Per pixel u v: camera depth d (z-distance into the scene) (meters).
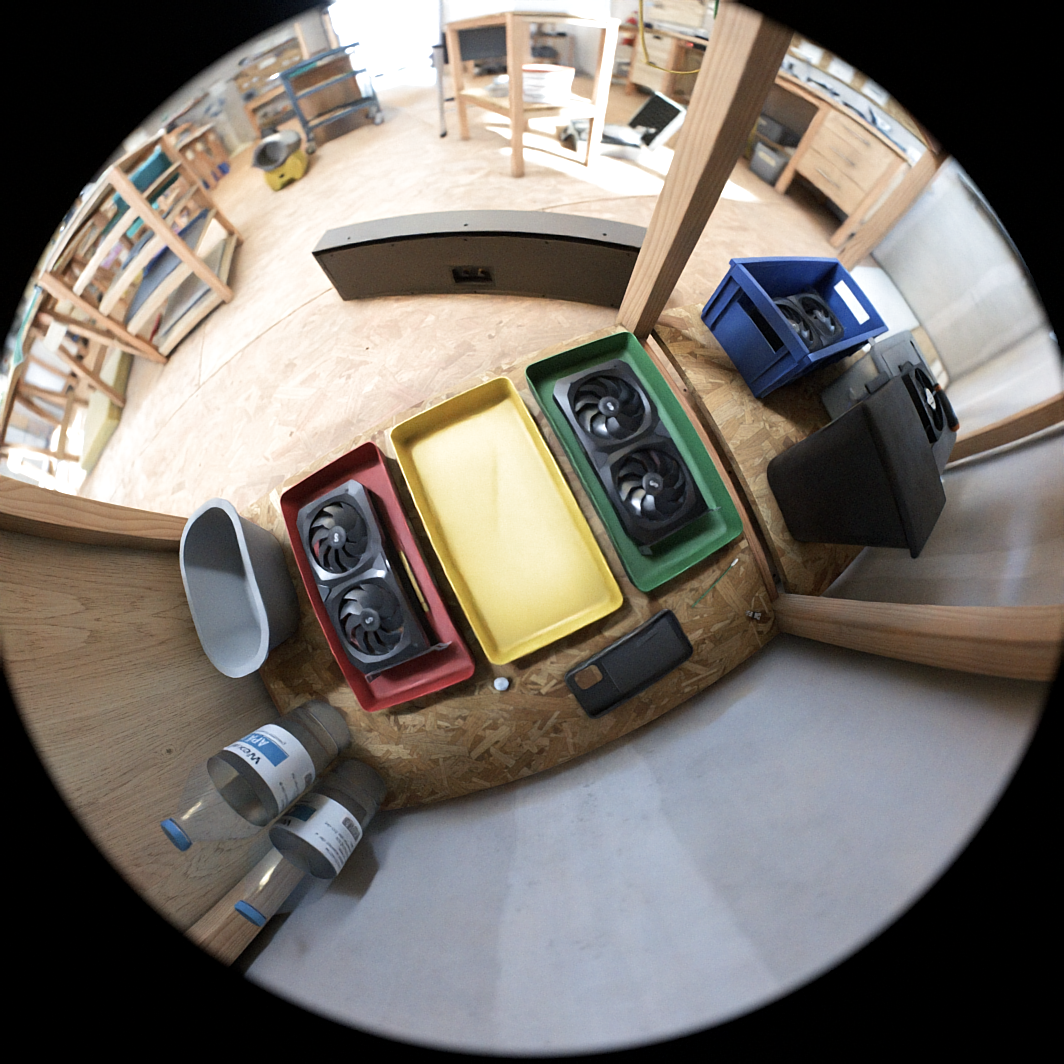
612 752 0.393
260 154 0.603
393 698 0.382
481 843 0.278
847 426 0.252
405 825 0.344
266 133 0.485
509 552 0.426
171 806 0.108
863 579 0.386
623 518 0.393
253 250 0.779
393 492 0.397
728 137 0.126
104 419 0.582
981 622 0.082
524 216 0.514
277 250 0.767
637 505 0.396
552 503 0.434
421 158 0.842
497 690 0.403
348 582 0.379
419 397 0.669
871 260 0.851
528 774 0.384
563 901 0.158
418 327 0.695
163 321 0.622
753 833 0.150
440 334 0.691
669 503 0.395
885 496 0.223
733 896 0.095
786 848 0.112
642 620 0.417
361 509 0.390
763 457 0.449
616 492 0.394
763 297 0.330
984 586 0.124
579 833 0.255
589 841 0.236
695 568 0.426
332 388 0.674
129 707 0.141
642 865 0.176
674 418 0.441
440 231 0.507
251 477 0.644
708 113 0.110
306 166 0.904
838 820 0.101
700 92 0.092
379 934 0.113
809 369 0.386
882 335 0.746
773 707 0.298
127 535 0.222
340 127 1.024
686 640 0.402
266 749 0.233
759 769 0.222
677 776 0.283
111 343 0.428
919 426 0.211
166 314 0.631
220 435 0.661
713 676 0.404
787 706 0.283
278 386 0.677
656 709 0.398
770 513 0.437
